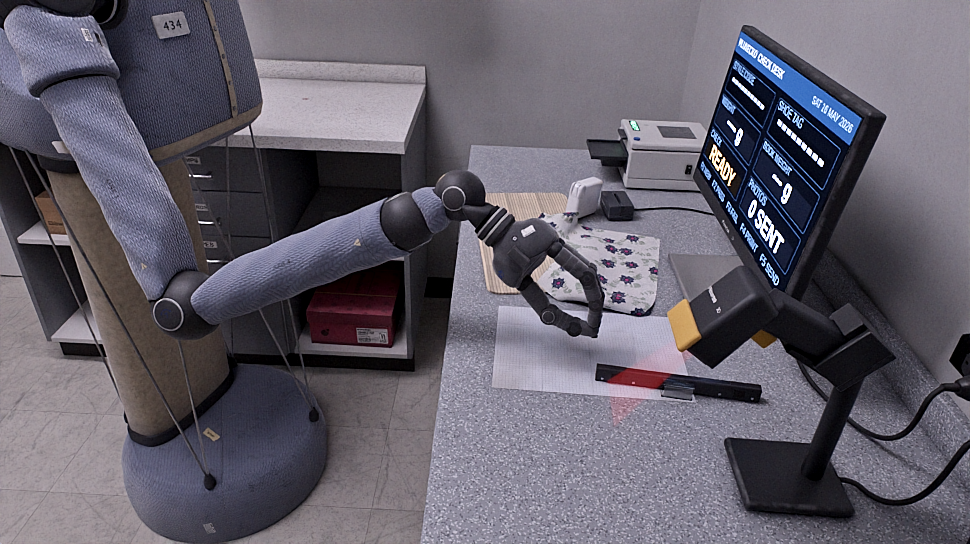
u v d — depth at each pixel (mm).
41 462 1955
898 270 1041
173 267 1102
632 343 1075
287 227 2121
